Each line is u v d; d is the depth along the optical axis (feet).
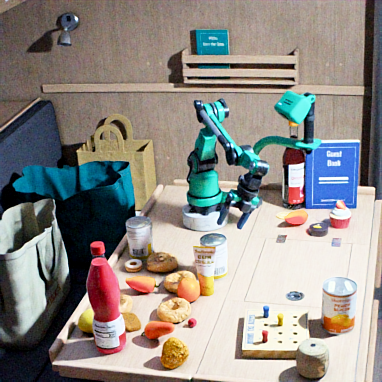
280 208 8.195
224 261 7.017
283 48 9.244
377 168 9.350
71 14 9.719
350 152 7.708
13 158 9.485
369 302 6.692
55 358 6.314
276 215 8.043
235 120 9.954
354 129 9.540
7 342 7.933
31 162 9.938
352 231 7.630
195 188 7.769
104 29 9.777
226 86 9.704
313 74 9.312
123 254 7.672
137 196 10.425
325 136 9.707
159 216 8.305
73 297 8.727
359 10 8.713
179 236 7.875
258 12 9.087
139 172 10.214
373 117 9.066
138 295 7.000
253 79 9.458
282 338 6.102
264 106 9.732
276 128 9.847
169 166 10.605
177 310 6.544
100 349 6.286
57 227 8.422
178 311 6.535
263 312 6.433
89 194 8.739
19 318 7.757
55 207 8.320
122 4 9.522
